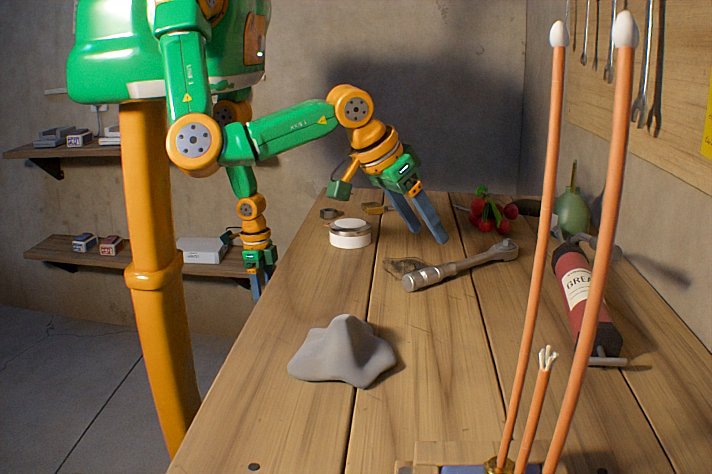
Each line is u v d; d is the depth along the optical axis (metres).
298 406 0.519
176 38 0.614
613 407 0.504
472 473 0.362
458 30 1.791
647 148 0.800
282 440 0.466
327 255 0.917
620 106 0.173
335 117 0.655
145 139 0.851
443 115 1.894
